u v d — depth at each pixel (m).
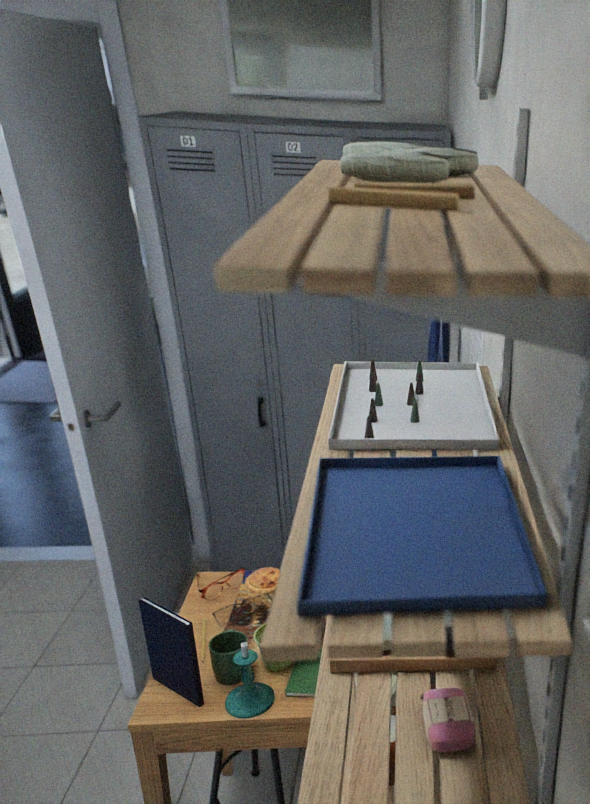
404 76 2.649
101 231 2.472
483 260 0.498
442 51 2.623
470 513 0.784
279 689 1.698
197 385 2.646
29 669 2.845
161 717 1.623
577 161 0.702
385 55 2.619
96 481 2.344
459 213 0.678
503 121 1.220
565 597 0.697
